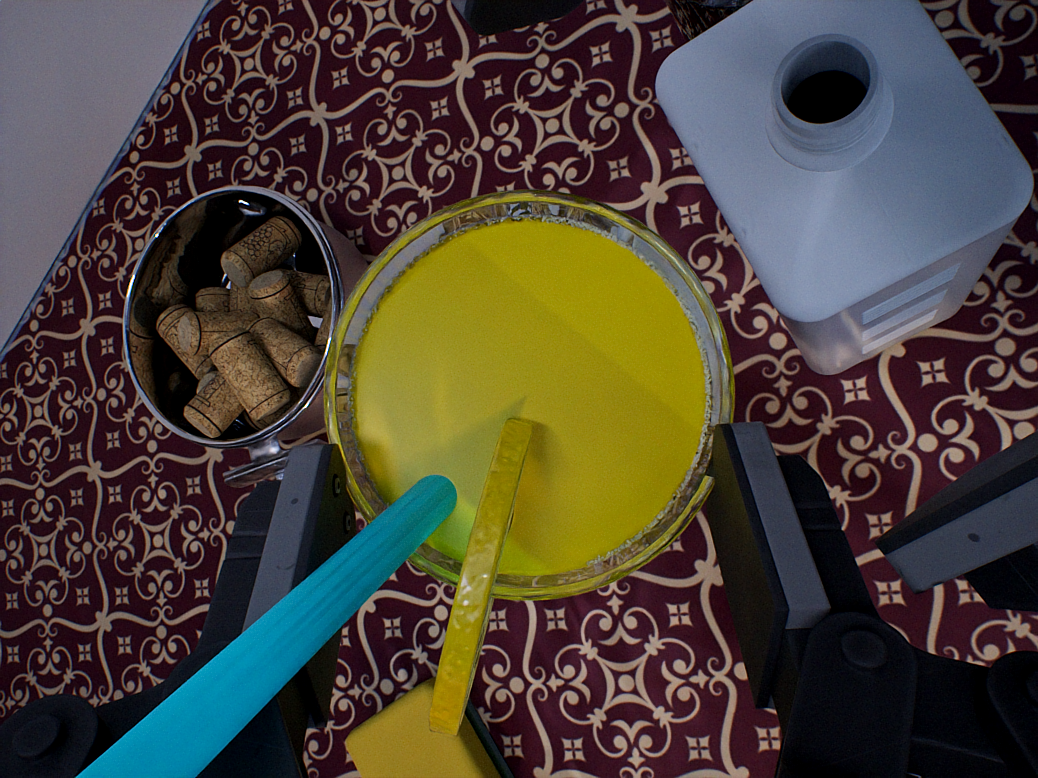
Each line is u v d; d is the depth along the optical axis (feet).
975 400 1.257
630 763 1.395
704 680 1.363
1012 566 0.293
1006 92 1.274
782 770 0.287
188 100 1.838
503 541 0.446
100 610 1.816
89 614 1.826
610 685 1.416
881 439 1.298
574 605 1.449
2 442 1.957
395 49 1.662
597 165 1.495
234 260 1.569
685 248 1.428
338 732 1.590
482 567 0.407
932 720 0.328
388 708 1.449
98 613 1.817
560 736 1.440
